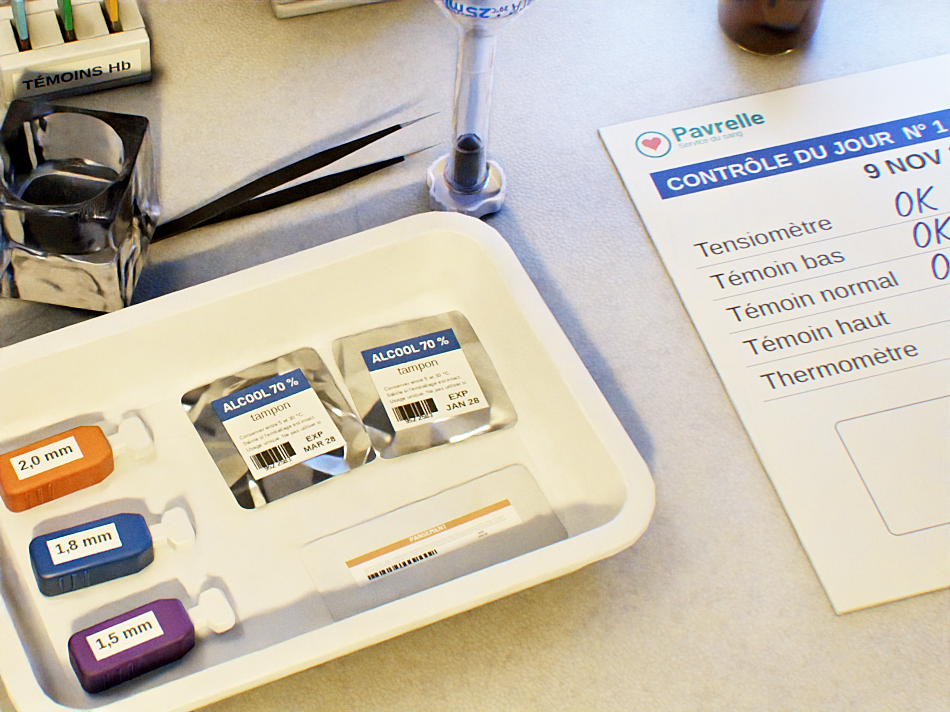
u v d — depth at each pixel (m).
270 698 0.780
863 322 0.868
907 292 0.877
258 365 0.854
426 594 0.765
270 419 0.837
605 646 0.790
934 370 0.855
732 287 0.879
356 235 0.856
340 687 0.782
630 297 0.878
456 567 0.802
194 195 0.911
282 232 0.899
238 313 0.846
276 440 0.831
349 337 0.860
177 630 0.776
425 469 0.828
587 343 0.866
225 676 0.748
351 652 0.790
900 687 0.779
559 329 0.829
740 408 0.846
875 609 0.797
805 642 0.790
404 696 0.779
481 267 0.855
